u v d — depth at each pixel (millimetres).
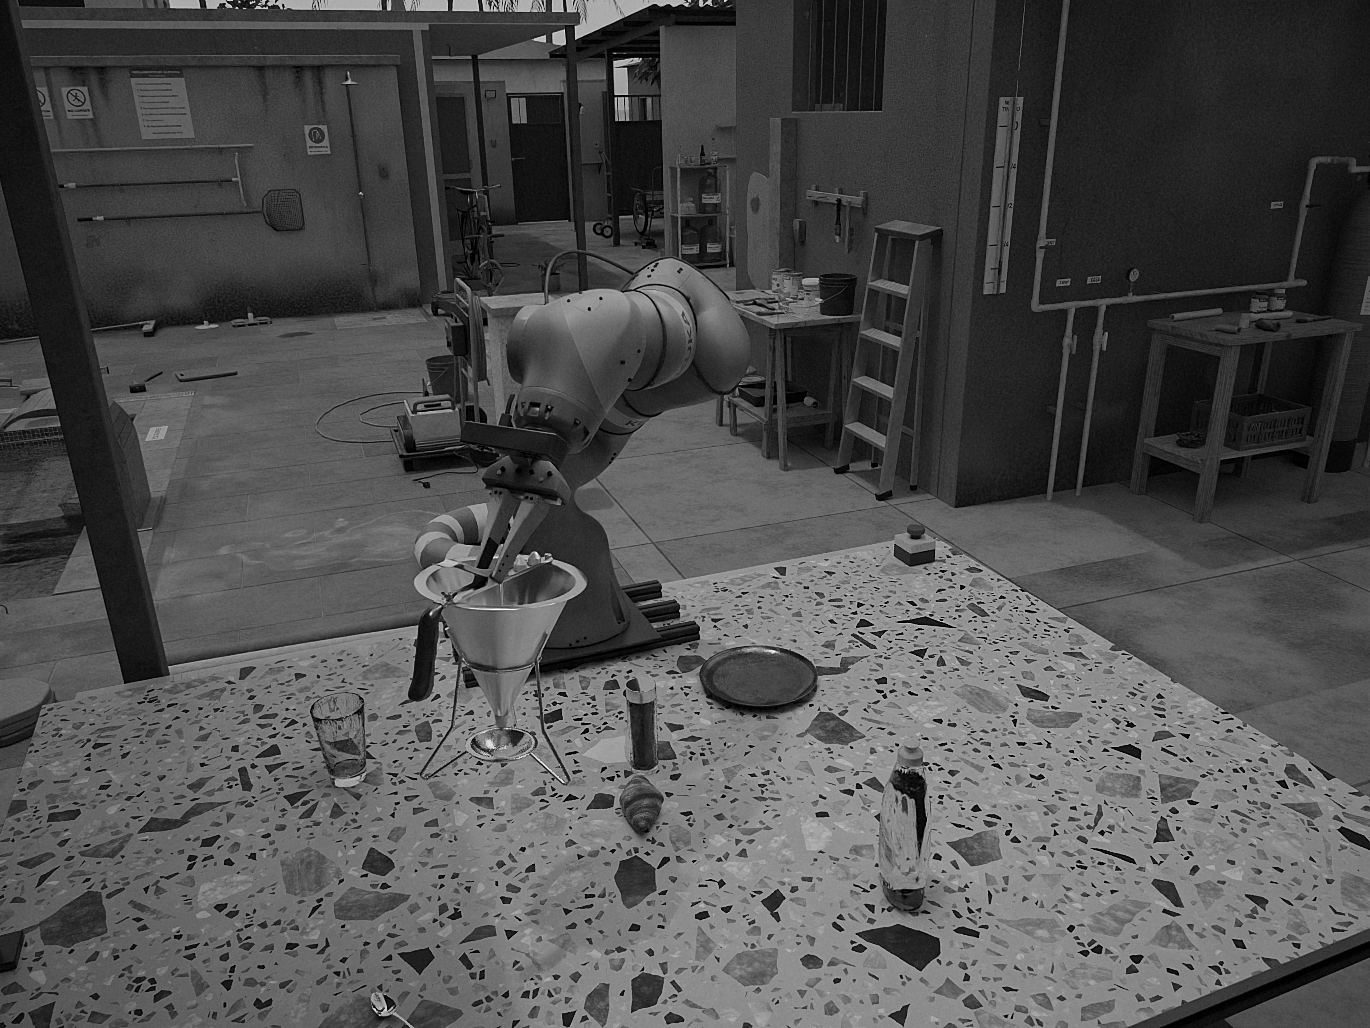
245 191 9408
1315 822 1509
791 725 1770
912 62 4732
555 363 1222
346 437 6200
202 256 9511
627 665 1972
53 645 3814
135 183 9080
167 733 1784
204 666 3542
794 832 1510
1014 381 4799
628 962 1286
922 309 4831
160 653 2023
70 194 9001
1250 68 4662
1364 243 4909
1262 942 1297
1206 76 4597
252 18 9149
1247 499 4965
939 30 4510
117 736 1778
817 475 5403
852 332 5609
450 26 9990
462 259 13588
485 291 10008
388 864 1462
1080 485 5034
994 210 4444
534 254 13923
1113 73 4432
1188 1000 1215
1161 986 1235
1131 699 1827
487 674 1199
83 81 8760
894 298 5162
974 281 4544
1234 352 4413
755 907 1370
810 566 2379
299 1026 1205
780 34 5901
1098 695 1841
